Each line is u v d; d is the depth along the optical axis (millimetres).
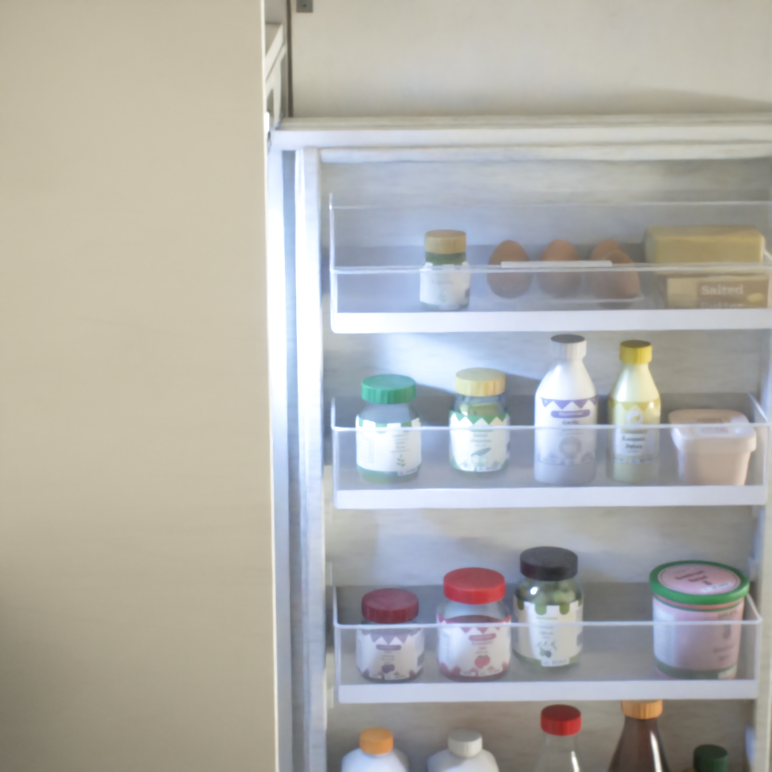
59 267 1460
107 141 1435
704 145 1977
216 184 1442
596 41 2014
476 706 2159
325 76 2019
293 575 2113
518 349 2053
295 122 1989
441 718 2162
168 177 1441
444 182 2004
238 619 1533
